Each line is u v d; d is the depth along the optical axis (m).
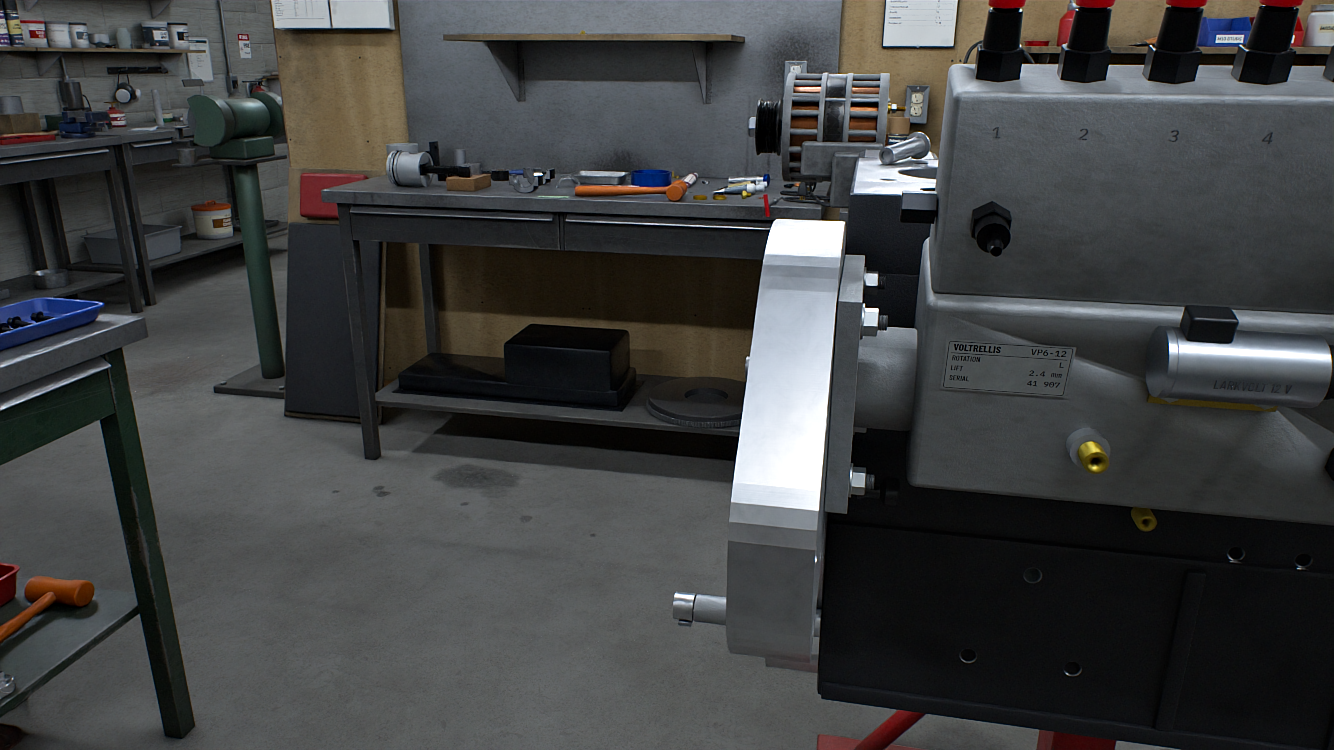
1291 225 0.466
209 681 1.981
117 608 1.716
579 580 2.372
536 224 2.695
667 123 3.072
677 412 2.852
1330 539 0.665
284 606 2.253
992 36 0.470
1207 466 0.537
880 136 0.998
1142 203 0.475
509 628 2.171
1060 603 0.718
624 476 2.964
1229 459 0.532
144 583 1.703
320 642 2.115
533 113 3.157
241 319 4.711
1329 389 0.458
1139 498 0.559
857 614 0.758
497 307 3.437
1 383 1.340
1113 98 0.451
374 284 3.305
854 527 0.735
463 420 3.415
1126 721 0.737
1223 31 2.655
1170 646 0.707
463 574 2.397
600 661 2.054
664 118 3.069
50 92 4.914
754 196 2.686
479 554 2.494
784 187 2.879
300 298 3.368
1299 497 0.536
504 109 3.174
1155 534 0.690
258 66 6.552
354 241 2.850
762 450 0.486
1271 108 0.439
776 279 0.538
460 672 2.015
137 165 5.534
